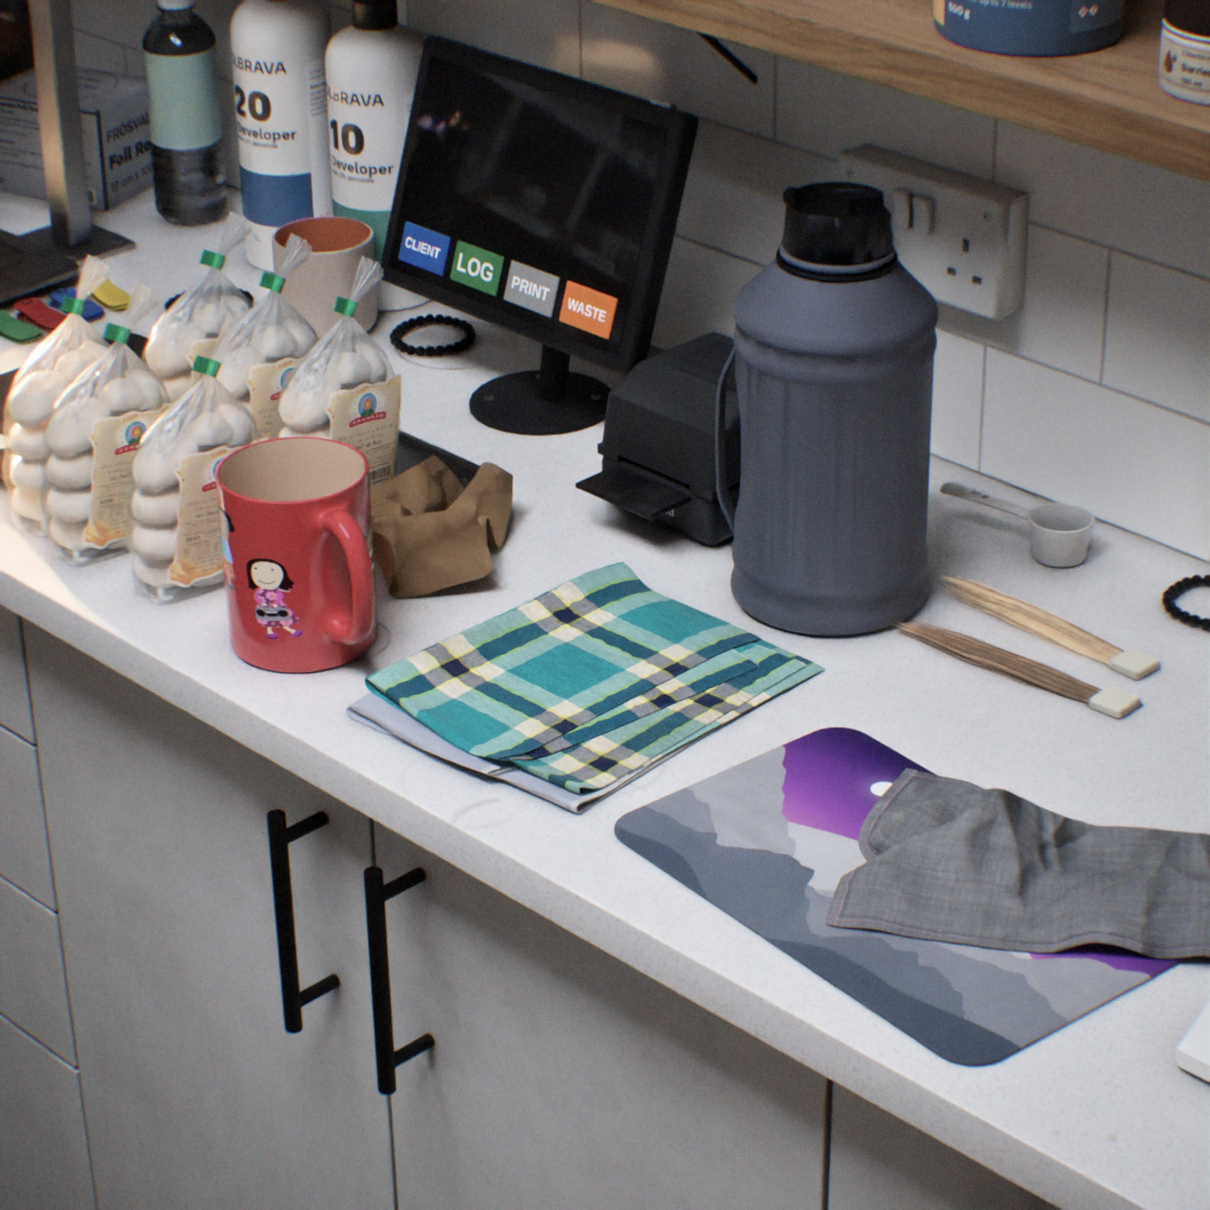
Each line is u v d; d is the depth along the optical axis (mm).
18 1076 2382
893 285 1835
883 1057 1526
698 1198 1753
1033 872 1653
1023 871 1648
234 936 2042
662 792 1755
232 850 2003
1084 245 1978
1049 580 1980
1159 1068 1513
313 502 1827
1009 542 2029
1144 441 2001
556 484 2118
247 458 1897
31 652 2110
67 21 2437
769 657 1885
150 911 2118
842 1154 1639
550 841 1710
